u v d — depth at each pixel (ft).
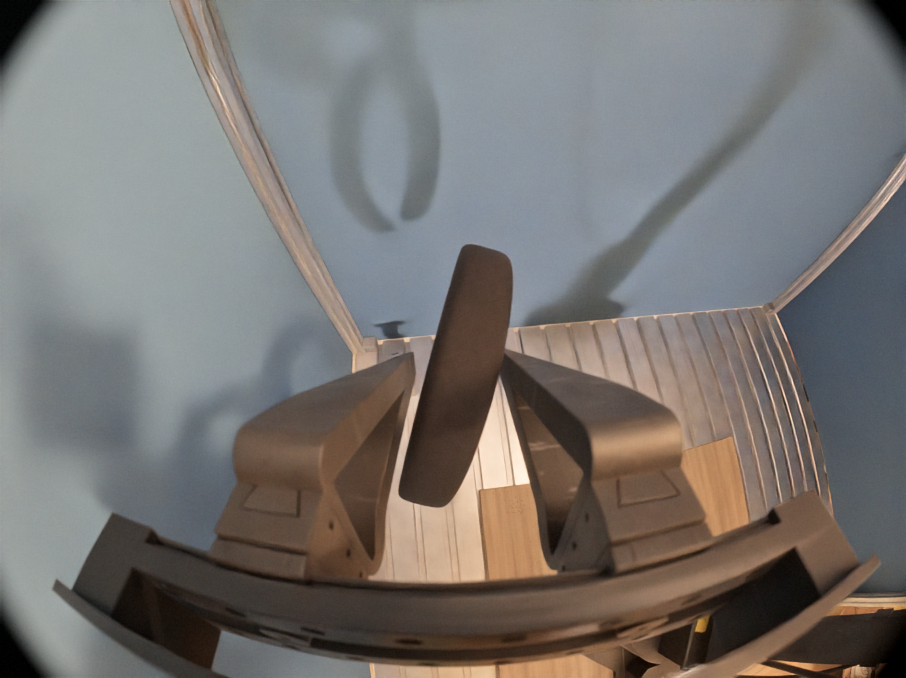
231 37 0.456
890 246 0.808
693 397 1.590
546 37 0.568
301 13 0.459
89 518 0.237
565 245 1.238
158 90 0.365
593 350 1.724
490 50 0.599
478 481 1.490
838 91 0.474
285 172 0.825
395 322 1.622
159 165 0.419
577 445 0.203
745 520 1.244
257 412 0.762
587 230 1.169
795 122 0.647
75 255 0.265
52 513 0.180
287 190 0.869
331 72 0.602
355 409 0.238
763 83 0.566
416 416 0.360
